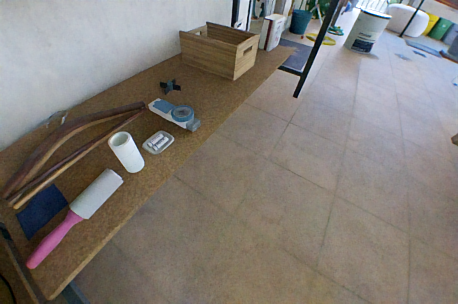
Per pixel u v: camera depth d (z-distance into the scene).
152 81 0.684
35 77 0.453
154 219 0.630
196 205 0.673
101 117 0.504
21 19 0.365
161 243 0.580
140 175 0.413
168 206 0.664
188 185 0.726
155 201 0.674
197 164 0.795
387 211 0.685
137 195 0.381
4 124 0.433
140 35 0.673
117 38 0.604
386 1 6.647
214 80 0.707
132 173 0.416
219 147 0.866
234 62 0.648
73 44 0.498
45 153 0.418
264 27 0.863
